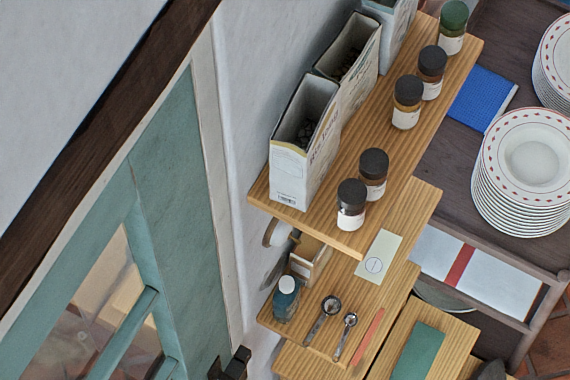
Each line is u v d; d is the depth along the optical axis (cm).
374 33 177.8
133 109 123.1
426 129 190.3
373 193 181.6
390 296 280.4
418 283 326.7
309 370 273.1
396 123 188.3
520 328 291.4
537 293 293.6
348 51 187.4
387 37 183.4
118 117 120.5
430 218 265.5
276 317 235.8
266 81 166.7
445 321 298.8
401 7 181.2
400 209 247.9
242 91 158.3
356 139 189.6
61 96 107.6
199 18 128.1
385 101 192.3
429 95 189.8
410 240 245.1
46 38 99.6
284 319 234.8
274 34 159.7
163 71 125.7
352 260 243.3
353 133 190.0
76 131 113.8
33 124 104.9
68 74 106.8
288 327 237.6
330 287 241.0
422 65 183.2
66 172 115.1
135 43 117.6
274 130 168.0
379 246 244.4
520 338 325.6
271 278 234.8
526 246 265.1
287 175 174.6
